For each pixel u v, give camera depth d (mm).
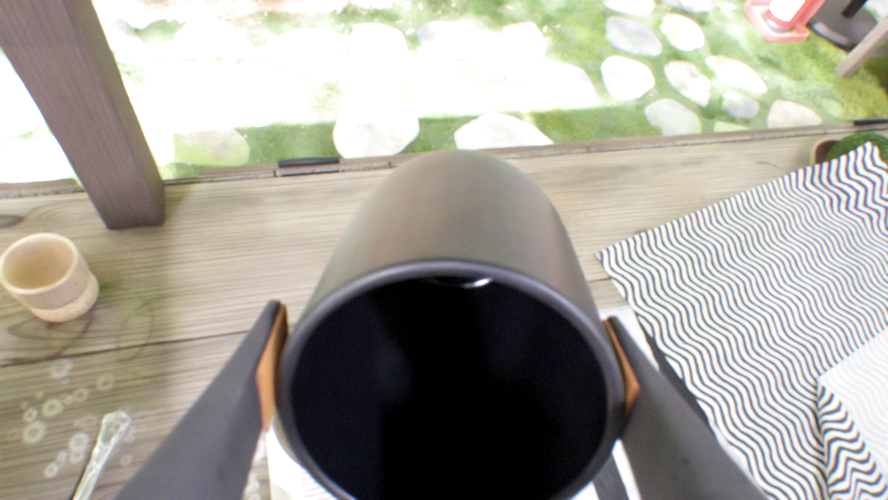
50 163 1518
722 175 713
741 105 2153
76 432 440
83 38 365
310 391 146
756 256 650
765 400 554
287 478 446
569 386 162
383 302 219
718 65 2262
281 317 137
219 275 528
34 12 342
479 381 198
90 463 421
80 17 360
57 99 397
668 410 118
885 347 611
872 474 525
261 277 534
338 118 1775
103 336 481
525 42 2129
